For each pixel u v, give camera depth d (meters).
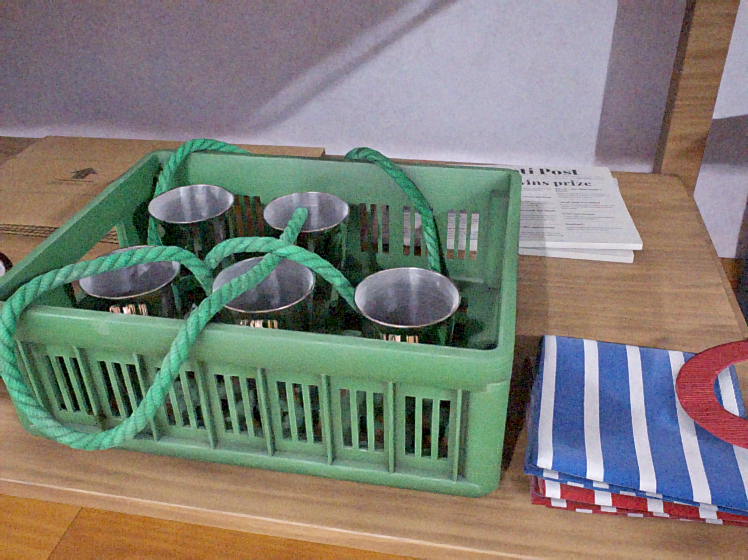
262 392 0.465
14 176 0.930
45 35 1.100
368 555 0.653
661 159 0.938
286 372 0.460
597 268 0.743
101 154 0.986
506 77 1.002
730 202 1.037
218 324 0.451
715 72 0.864
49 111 1.171
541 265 0.751
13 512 0.702
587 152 1.037
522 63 0.987
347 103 1.067
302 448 0.496
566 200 0.843
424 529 0.472
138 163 0.671
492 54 0.988
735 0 0.818
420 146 1.081
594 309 0.681
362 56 1.024
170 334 0.452
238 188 0.700
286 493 0.500
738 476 0.470
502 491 0.498
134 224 0.663
